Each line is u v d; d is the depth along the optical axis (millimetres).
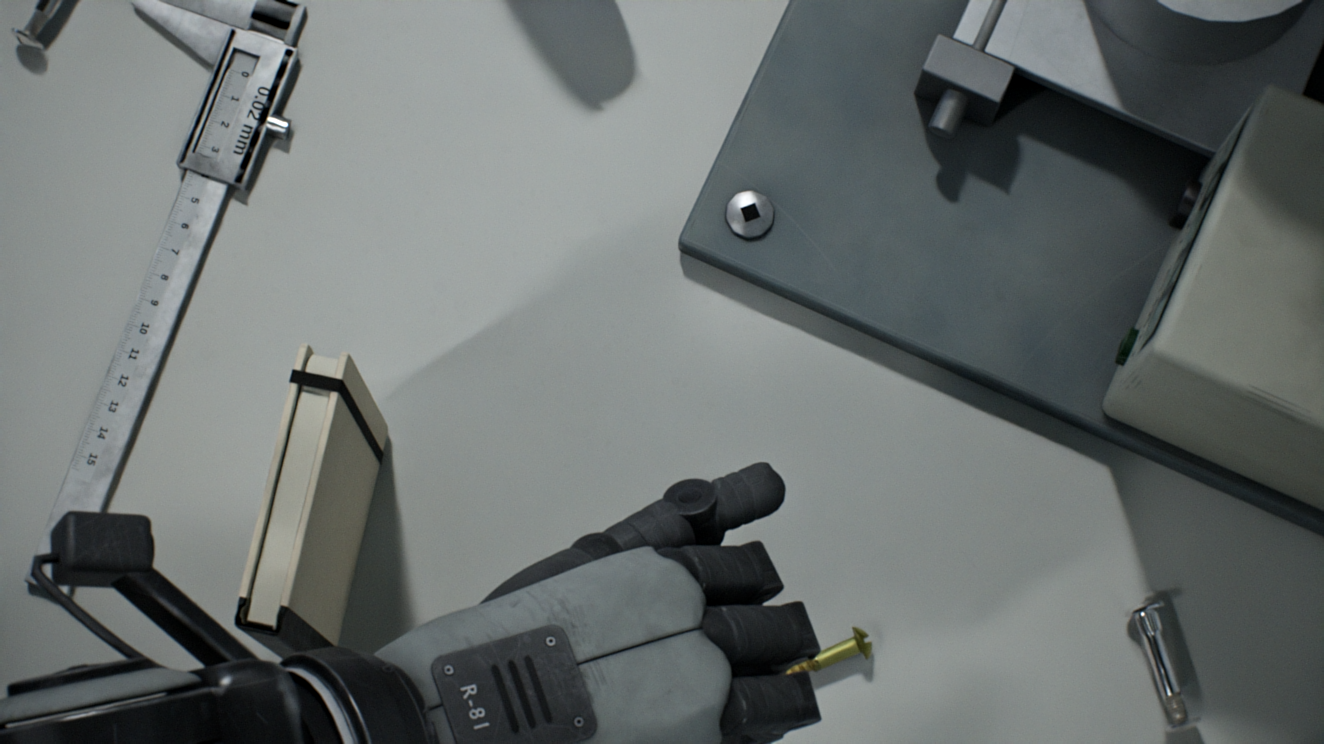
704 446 1012
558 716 795
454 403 1014
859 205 1014
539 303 1021
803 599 1001
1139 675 996
